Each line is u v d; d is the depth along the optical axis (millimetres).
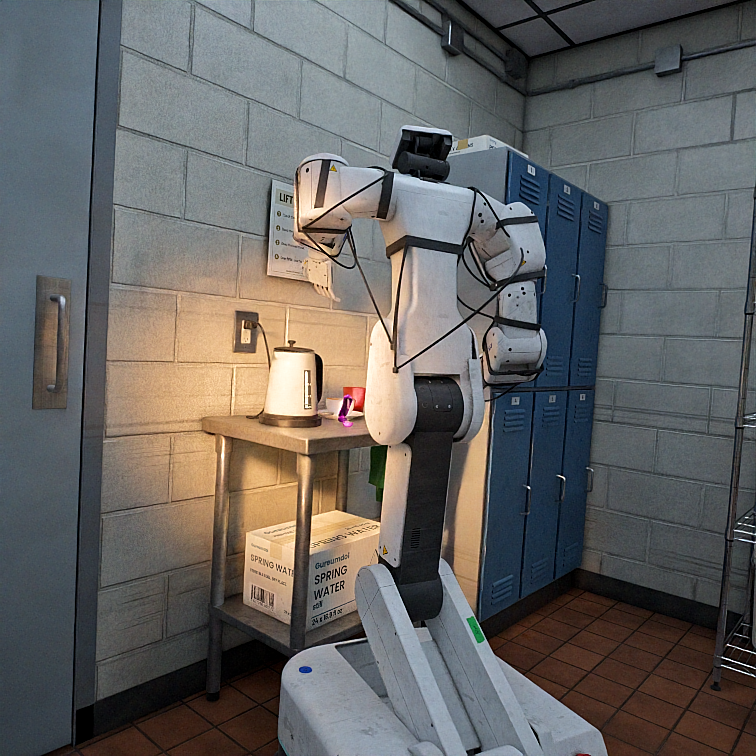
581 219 2633
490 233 1431
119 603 1704
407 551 1326
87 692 1647
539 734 1159
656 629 2571
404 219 1299
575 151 3000
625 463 2841
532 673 2158
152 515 1761
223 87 1831
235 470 1969
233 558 1988
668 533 2718
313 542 1815
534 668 2193
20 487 1486
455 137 2734
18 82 1416
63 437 1554
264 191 1973
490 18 2794
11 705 1504
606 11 2676
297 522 1614
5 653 1486
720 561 2583
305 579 1620
